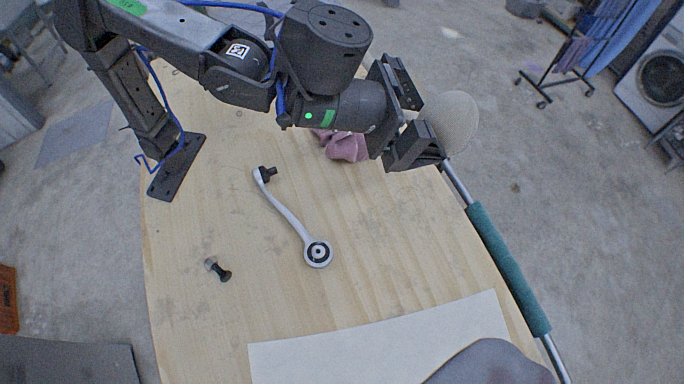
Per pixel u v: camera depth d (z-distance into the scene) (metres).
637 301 1.146
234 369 0.388
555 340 1.103
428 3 2.905
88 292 1.219
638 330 1.056
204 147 0.617
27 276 1.223
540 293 1.239
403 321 0.430
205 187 0.562
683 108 1.558
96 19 0.222
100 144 1.773
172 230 0.511
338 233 0.513
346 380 0.383
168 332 0.412
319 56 0.201
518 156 1.708
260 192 0.556
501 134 1.806
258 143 0.620
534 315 0.475
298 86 0.230
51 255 1.311
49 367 0.577
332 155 0.555
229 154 0.605
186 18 0.241
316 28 0.189
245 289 0.458
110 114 1.941
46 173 1.641
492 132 1.813
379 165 0.590
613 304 1.159
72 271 1.272
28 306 1.129
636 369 0.944
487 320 0.423
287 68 0.220
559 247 1.367
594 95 2.159
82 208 1.491
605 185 1.592
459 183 0.648
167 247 0.492
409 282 0.465
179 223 0.519
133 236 1.407
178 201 0.544
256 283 0.464
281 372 0.388
